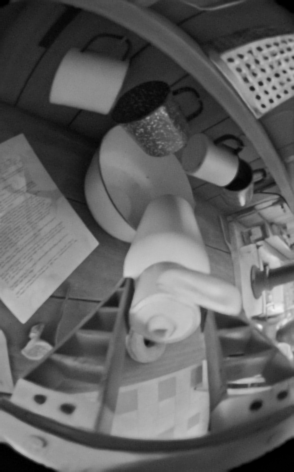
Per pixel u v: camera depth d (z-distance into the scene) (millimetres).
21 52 229
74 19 192
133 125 252
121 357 74
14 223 311
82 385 290
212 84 147
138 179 523
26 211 334
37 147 379
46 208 363
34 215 342
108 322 88
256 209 877
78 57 170
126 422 1046
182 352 483
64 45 247
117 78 193
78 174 435
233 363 54
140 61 306
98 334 73
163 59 301
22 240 314
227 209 878
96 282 392
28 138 368
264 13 124
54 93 191
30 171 357
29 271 308
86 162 459
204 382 1580
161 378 1434
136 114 315
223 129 469
